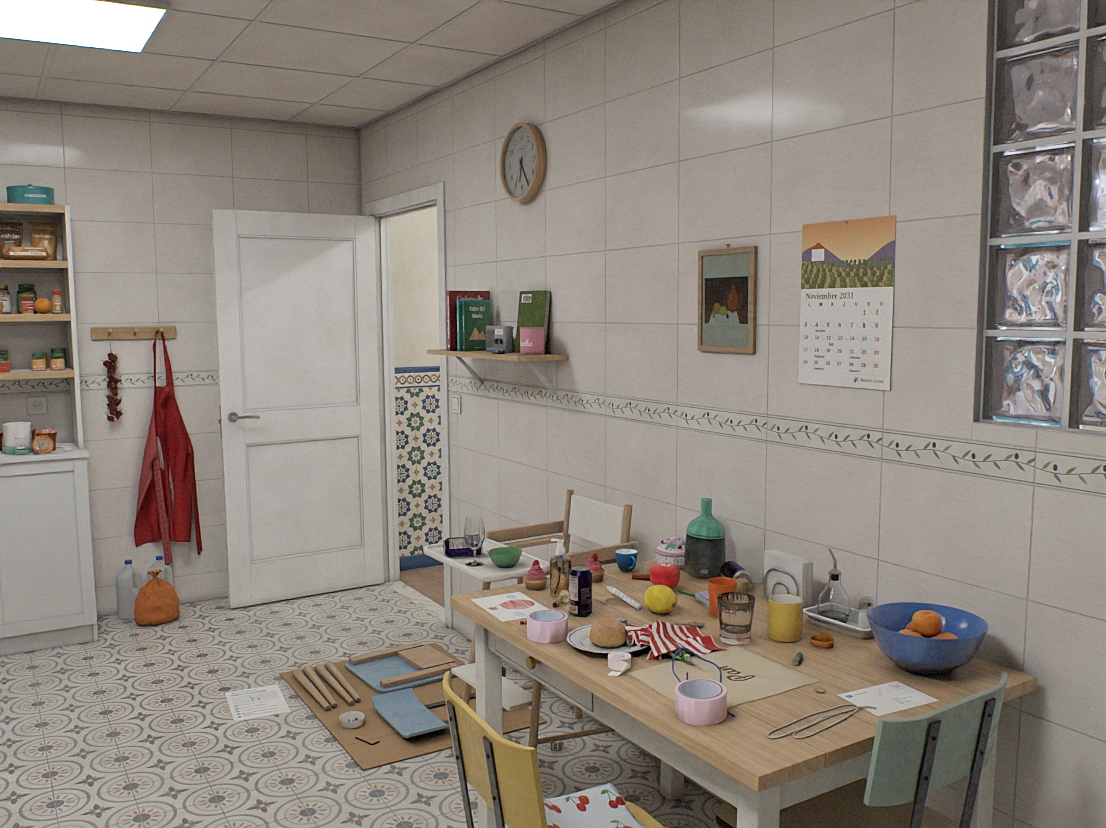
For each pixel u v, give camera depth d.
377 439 5.244
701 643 2.197
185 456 4.872
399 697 3.667
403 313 5.485
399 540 5.606
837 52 2.367
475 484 4.279
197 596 5.032
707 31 2.773
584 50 3.321
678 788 2.960
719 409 2.838
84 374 4.649
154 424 4.786
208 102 4.545
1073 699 1.946
